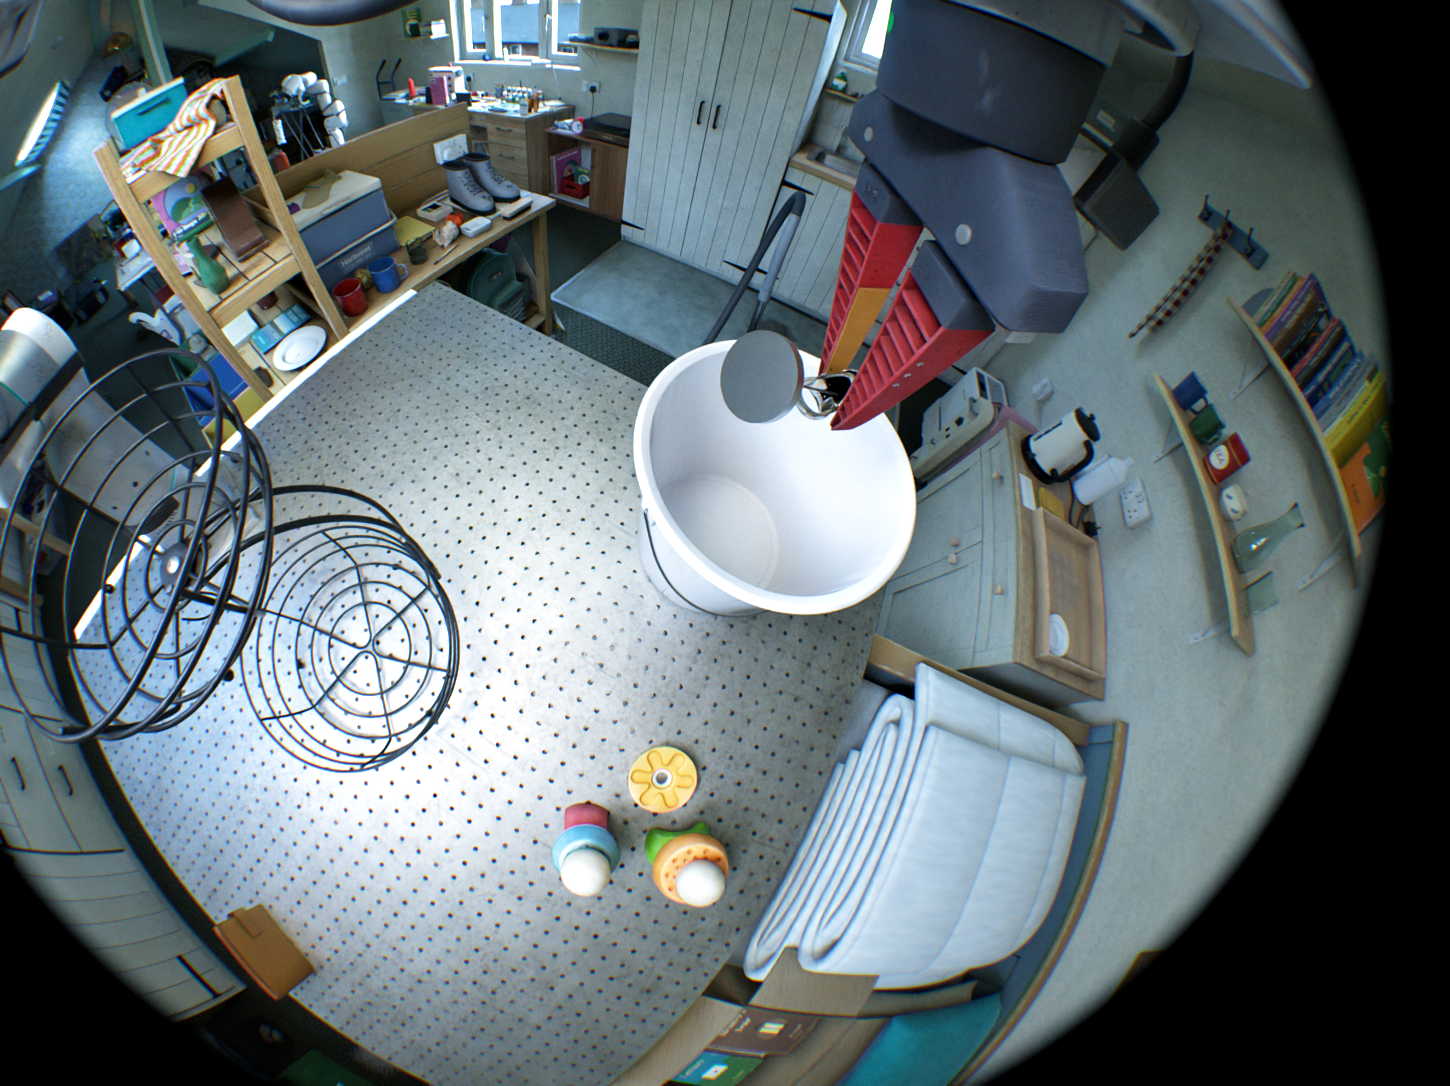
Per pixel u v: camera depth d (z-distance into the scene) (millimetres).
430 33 2441
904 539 281
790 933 283
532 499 550
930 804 336
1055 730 400
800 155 1805
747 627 464
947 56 54
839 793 480
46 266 1705
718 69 1555
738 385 158
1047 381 1247
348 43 2535
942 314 95
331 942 136
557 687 403
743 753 365
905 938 187
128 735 55
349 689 349
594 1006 143
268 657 354
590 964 187
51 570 721
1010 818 284
